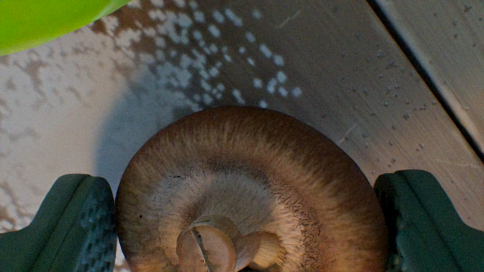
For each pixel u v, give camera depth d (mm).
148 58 115
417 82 135
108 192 112
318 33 123
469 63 136
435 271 74
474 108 142
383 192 102
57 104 115
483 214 159
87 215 97
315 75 127
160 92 119
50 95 113
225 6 116
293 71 126
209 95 123
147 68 117
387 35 128
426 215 86
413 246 80
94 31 111
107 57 113
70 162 120
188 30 116
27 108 113
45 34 65
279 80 126
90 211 100
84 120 117
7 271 78
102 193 107
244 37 119
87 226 99
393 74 132
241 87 124
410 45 131
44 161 119
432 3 127
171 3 113
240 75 123
